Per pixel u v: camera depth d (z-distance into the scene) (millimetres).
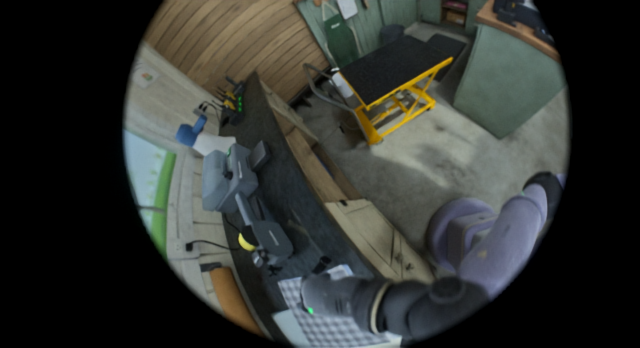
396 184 1039
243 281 232
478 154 860
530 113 430
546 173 82
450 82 1258
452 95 1187
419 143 1121
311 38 1231
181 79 627
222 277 169
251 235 212
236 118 653
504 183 651
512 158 687
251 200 384
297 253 257
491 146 828
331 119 1602
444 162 964
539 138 576
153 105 311
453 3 1324
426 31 1822
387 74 777
